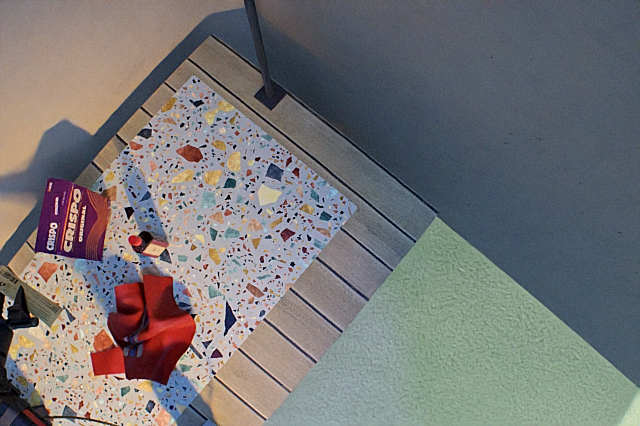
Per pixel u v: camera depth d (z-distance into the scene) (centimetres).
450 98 107.8
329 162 115.3
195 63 119.7
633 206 87.5
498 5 71.2
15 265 109.8
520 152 105.0
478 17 77.3
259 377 106.3
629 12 53.3
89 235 102.4
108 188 113.5
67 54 92.5
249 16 80.0
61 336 106.8
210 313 108.6
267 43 159.5
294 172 114.7
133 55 113.1
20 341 106.3
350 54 124.5
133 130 116.3
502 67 84.3
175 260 110.6
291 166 114.9
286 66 166.5
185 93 118.0
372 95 137.4
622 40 58.0
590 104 74.3
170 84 118.6
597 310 146.8
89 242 102.6
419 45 98.1
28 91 89.4
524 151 103.3
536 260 152.1
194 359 106.6
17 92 86.7
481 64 88.3
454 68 96.2
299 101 118.0
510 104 92.4
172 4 111.6
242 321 108.4
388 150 167.4
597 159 85.0
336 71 140.5
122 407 104.2
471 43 85.0
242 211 112.9
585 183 94.8
